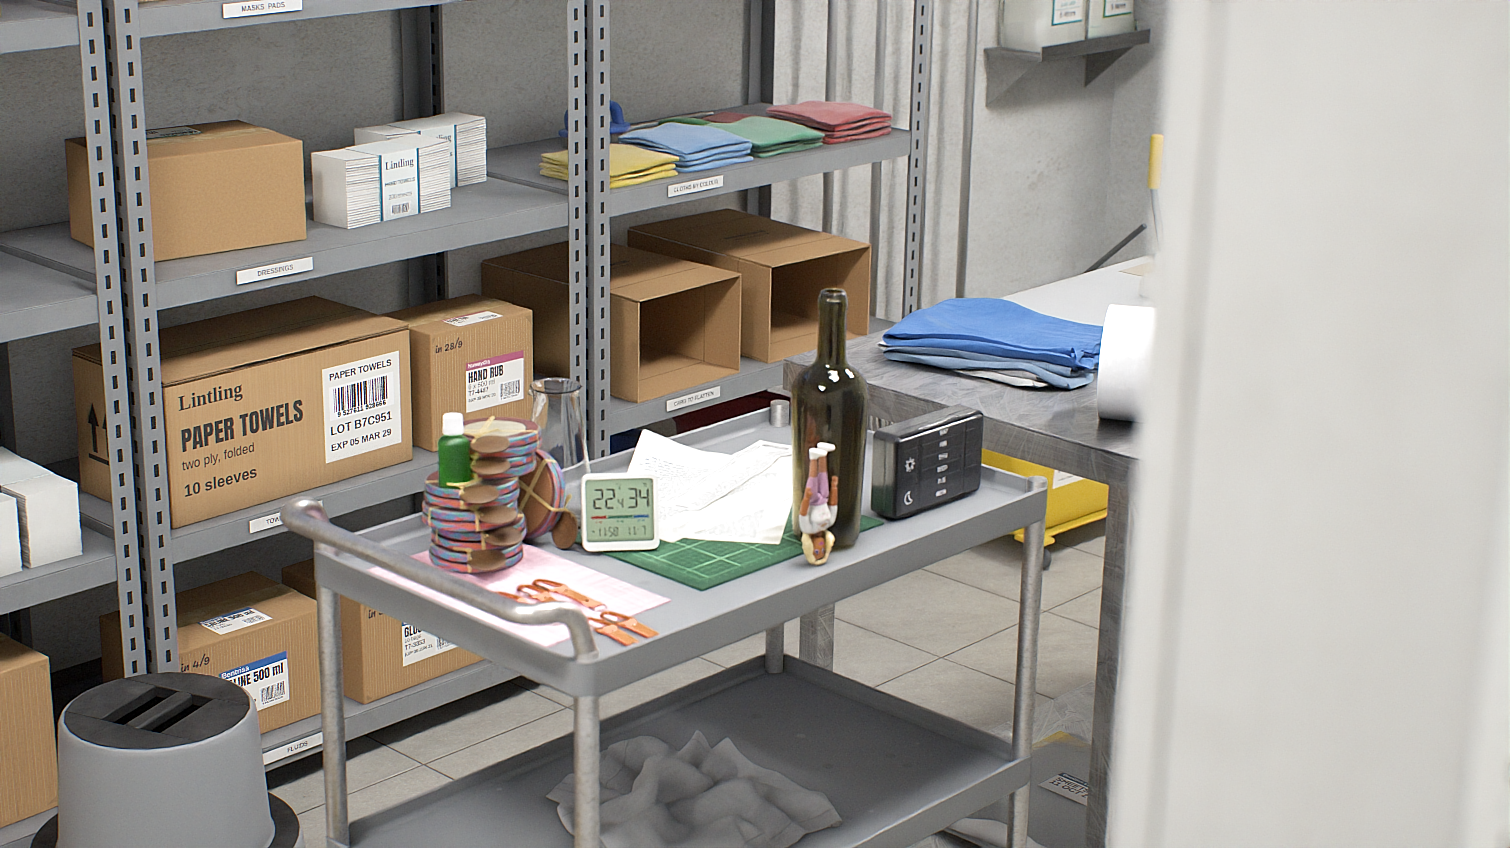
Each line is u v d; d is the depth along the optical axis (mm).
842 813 2795
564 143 4494
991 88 5587
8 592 3420
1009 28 5523
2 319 3313
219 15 3460
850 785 2865
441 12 4327
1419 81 702
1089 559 4997
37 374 3905
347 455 3873
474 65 4438
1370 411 737
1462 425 716
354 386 3851
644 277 4406
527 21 4510
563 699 4277
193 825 3192
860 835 2744
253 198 3677
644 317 4642
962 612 4705
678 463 2910
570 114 4010
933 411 3029
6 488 3488
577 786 2332
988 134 5649
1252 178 749
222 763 3205
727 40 4922
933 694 4328
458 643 2412
